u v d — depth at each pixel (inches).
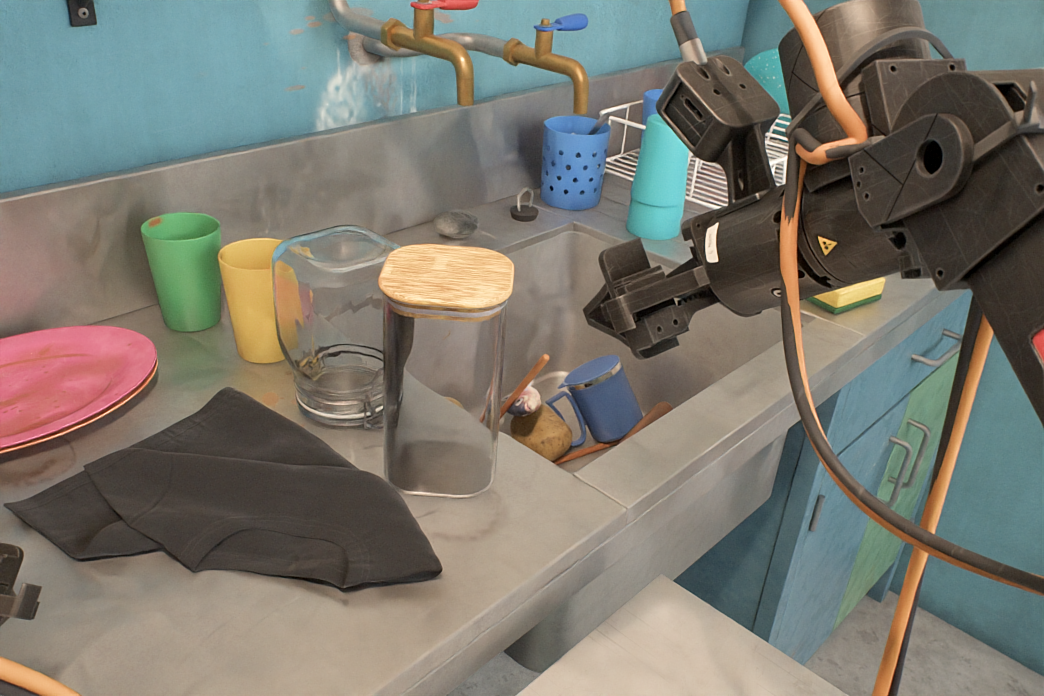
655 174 50.57
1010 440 67.10
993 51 59.86
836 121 15.42
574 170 54.22
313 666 24.54
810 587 56.96
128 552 27.49
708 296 18.80
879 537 66.38
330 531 28.62
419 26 38.19
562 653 37.53
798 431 48.46
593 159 54.14
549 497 31.34
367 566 27.12
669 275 22.48
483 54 51.89
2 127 34.98
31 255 36.70
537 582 28.27
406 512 29.13
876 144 13.97
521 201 56.42
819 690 28.31
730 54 69.64
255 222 43.85
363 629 25.75
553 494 31.49
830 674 69.99
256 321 36.54
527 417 49.62
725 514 45.00
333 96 45.47
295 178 44.57
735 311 19.22
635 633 29.83
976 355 15.80
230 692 23.67
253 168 42.63
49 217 36.64
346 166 46.58
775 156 64.68
